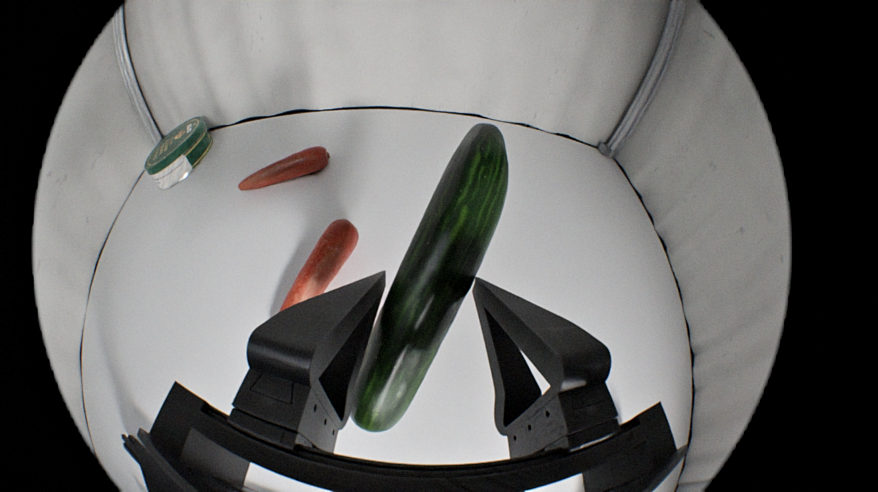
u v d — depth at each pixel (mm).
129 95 184
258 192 318
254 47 288
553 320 69
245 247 268
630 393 188
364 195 323
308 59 344
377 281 104
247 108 428
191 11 132
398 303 104
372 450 168
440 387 206
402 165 361
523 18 258
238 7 189
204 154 363
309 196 317
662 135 293
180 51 210
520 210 331
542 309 78
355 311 77
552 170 397
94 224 183
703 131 159
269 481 128
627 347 224
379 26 306
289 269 259
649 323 242
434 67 380
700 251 220
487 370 217
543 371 54
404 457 166
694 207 238
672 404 158
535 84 392
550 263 287
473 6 257
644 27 148
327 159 327
